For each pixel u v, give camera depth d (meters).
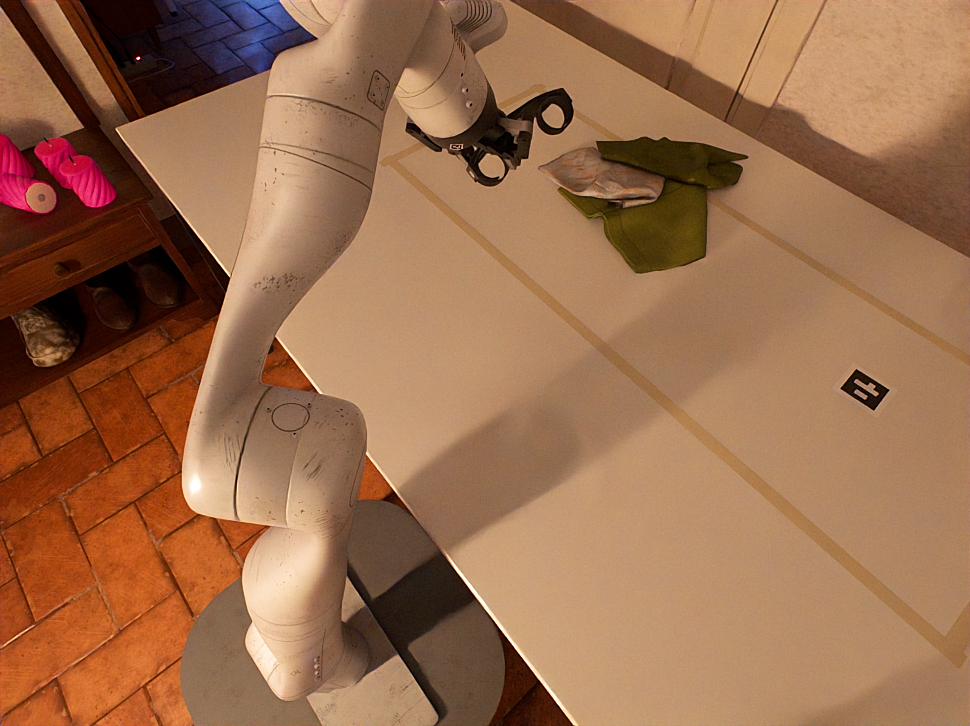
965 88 0.832
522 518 0.611
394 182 0.920
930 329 0.757
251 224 0.318
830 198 0.902
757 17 0.997
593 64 1.120
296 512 0.330
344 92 0.304
